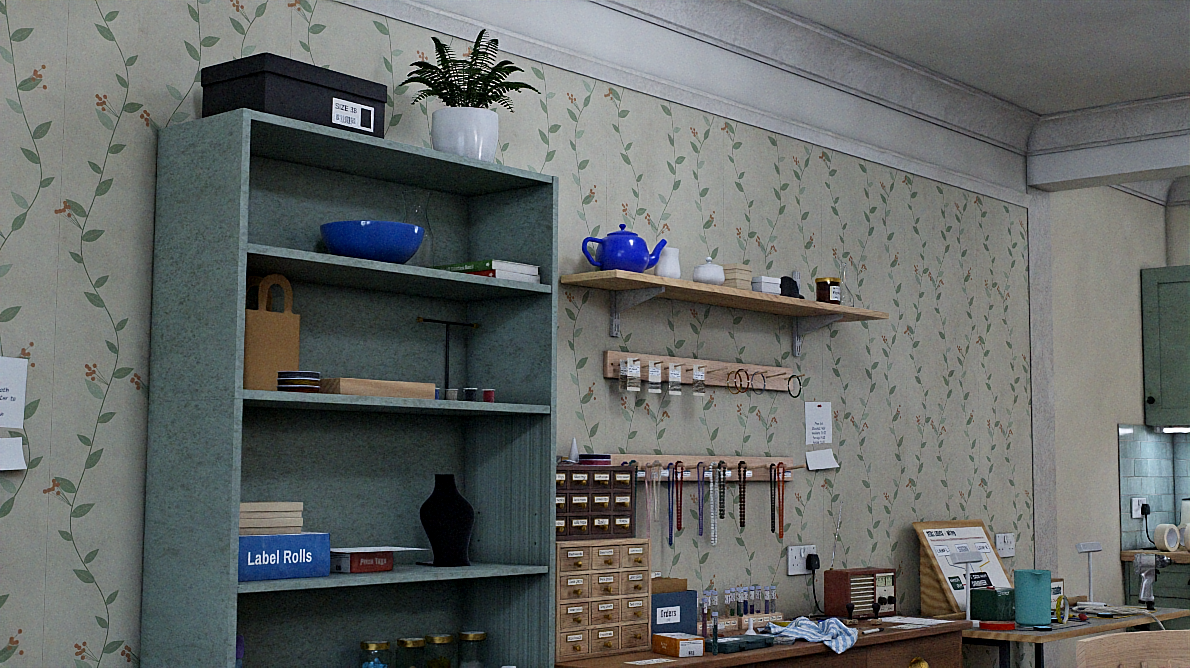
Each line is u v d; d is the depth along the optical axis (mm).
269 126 2886
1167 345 6689
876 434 5005
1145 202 6884
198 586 2790
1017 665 5671
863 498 4922
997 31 4717
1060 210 6189
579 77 3987
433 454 3488
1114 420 6478
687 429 4246
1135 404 6661
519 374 3466
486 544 3494
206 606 2769
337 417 3284
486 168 3286
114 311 2921
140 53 2997
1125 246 6679
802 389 4691
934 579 5062
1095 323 6387
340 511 3275
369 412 3352
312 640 3198
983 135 5678
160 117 3023
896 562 5054
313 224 3265
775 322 4602
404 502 3413
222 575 2744
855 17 4582
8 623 2723
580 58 3965
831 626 3944
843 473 4840
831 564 4565
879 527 4986
